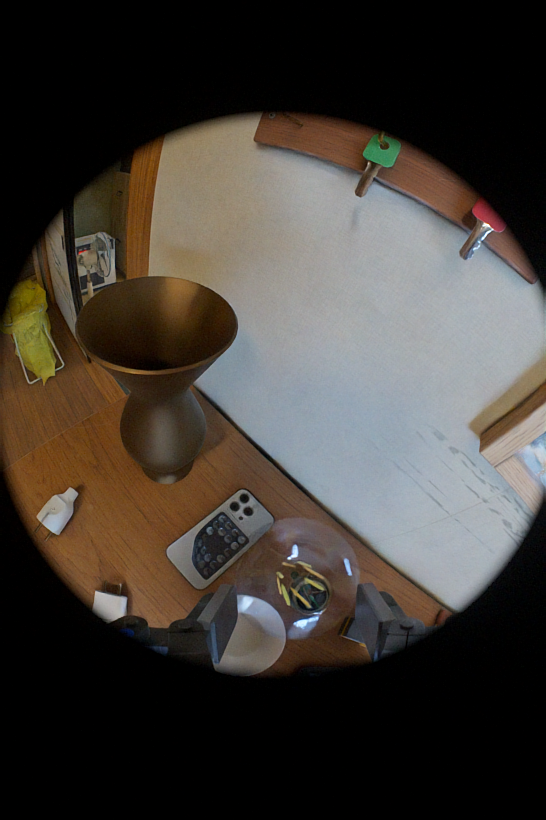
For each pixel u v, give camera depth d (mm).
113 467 322
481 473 202
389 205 154
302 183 183
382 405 246
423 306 178
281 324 279
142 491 317
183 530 304
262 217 225
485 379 169
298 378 302
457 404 195
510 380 155
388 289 190
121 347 200
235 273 284
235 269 281
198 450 289
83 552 236
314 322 252
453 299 160
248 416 410
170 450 251
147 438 236
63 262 982
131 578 241
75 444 318
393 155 112
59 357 1297
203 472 366
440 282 161
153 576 253
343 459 319
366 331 221
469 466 209
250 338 321
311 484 391
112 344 188
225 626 78
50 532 217
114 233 1927
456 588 288
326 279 220
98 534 259
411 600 314
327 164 161
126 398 398
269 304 276
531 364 138
